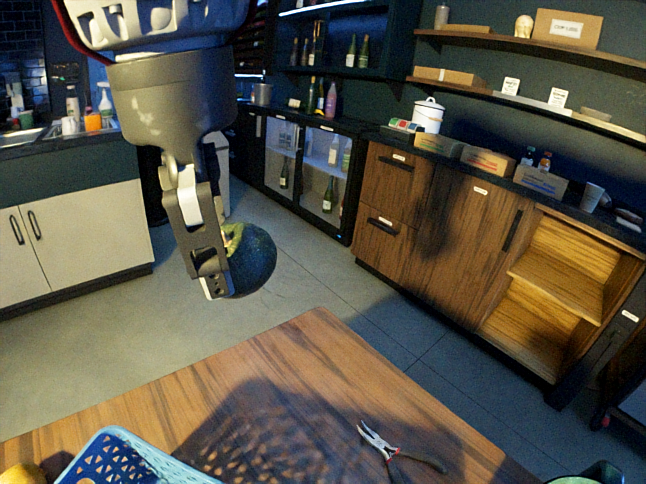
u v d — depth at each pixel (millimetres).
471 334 1508
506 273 1243
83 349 1118
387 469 297
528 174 1042
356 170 1915
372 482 285
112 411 302
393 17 1473
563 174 1299
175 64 116
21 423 744
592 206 909
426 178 1412
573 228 1317
